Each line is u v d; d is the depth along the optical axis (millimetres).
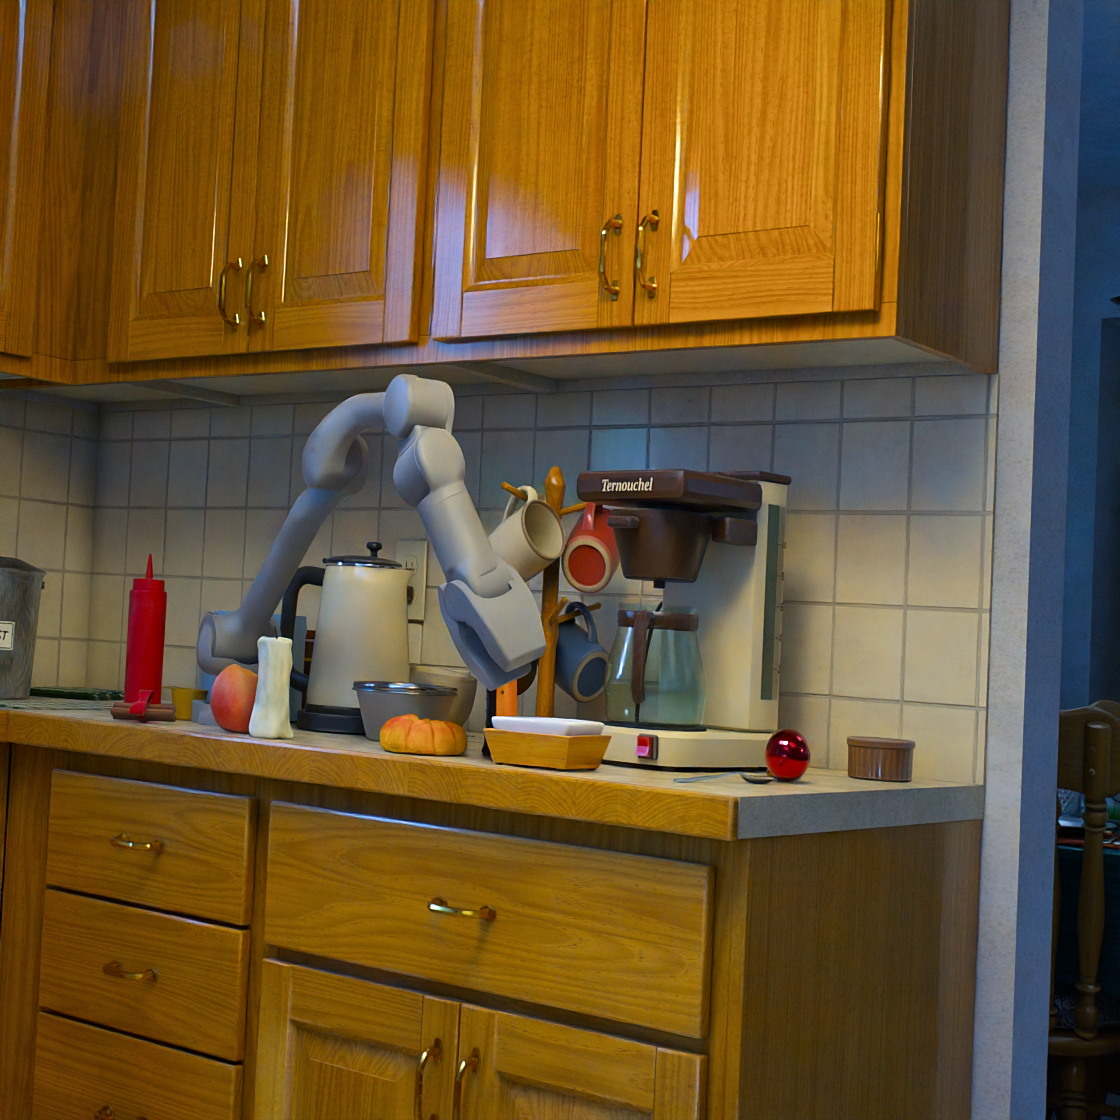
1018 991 2394
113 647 3528
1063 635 6100
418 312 2684
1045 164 2437
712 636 2442
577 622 2846
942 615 2469
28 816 2715
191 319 2971
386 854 2244
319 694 2677
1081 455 6101
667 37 2421
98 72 3194
